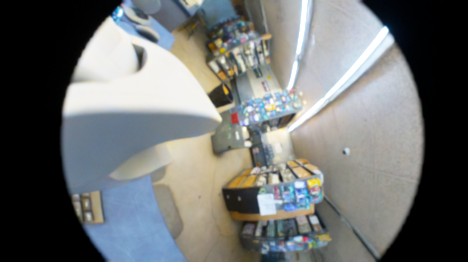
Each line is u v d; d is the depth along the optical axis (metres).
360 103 0.512
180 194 0.922
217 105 1.928
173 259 0.082
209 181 1.535
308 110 1.968
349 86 0.573
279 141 4.928
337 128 1.070
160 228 0.112
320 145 1.778
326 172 1.603
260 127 2.363
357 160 0.691
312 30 0.592
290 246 1.150
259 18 1.682
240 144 1.676
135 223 0.069
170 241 0.112
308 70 1.294
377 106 0.300
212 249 0.882
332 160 1.338
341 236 0.642
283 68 2.448
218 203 1.543
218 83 3.069
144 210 0.102
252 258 1.702
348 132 0.829
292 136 4.323
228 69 2.930
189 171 1.193
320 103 1.314
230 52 2.237
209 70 2.540
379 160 0.336
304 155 3.093
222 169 2.063
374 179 0.374
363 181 0.547
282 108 1.604
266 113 1.793
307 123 2.247
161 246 0.085
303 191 1.155
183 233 0.684
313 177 1.228
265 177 2.092
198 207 1.096
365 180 0.515
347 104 0.725
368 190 0.433
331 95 0.948
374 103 0.327
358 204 0.544
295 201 1.291
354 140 0.730
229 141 1.760
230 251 1.170
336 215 1.021
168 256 0.079
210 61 2.287
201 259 0.621
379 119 0.309
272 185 1.469
